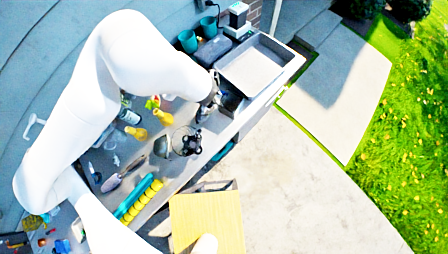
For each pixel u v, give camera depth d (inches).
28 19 7.89
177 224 22.15
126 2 15.71
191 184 53.64
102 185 20.84
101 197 21.90
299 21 63.84
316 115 55.60
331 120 54.28
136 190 20.66
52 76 14.51
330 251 40.42
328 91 57.97
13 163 14.24
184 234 21.57
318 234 43.19
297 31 65.44
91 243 7.11
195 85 9.15
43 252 18.92
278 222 46.53
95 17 14.17
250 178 52.11
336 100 56.41
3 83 8.94
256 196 50.07
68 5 10.66
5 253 15.14
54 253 17.91
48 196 5.94
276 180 50.86
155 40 4.38
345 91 57.11
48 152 4.79
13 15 6.29
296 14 65.71
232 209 22.10
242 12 22.77
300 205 47.27
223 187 52.20
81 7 11.99
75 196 8.18
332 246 40.89
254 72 25.42
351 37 66.10
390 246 35.44
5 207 14.43
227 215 21.91
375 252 36.35
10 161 13.64
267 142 55.12
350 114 53.94
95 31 4.28
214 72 14.26
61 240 18.89
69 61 15.39
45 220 20.09
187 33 26.05
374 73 58.12
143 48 4.09
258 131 56.67
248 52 26.89
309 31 65.15
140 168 22.71
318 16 68.52
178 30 26.36
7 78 9.16
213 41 25.58
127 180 22.34
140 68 4.31
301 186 49.15
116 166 23.27
